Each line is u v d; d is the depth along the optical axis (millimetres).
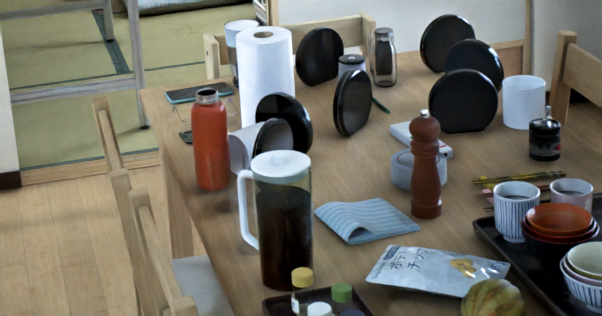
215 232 2303
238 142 2586
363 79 2704
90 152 4640
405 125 2662
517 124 2640
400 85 2957
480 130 2647
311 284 1955
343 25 3233
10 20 6438
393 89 2935
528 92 2609
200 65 5489
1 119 4320
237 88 3034
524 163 2476
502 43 4617
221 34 3184
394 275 2025
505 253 2085
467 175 2445
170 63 5551
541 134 2459
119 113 5005
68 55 5790
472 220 2260
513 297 1847
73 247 3916
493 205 2306
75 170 4490
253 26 2990
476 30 4582
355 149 2615
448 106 2628
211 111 2416
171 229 3115
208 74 3213
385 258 2093
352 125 2685
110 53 5763
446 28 2986
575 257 1947
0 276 3773
